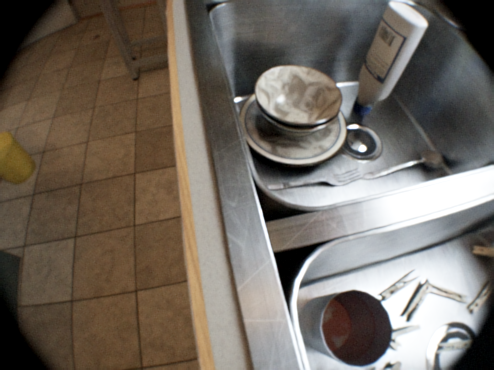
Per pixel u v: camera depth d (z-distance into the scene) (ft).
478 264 1.125
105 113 4.921
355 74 1.741
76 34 6.758
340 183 1.366
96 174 4.174
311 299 1.056
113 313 3.093
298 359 0.443
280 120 1.196
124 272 3.370
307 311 0.923
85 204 3.885
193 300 0.507
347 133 1.546
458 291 1.065
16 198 3.934
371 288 1.091
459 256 1.152
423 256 1.159
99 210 3.835
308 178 1.381
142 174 4.176
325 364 0.941
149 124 4.746
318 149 1.387
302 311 1.009
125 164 4.277
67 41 6.569
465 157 1.275
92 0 8.166
